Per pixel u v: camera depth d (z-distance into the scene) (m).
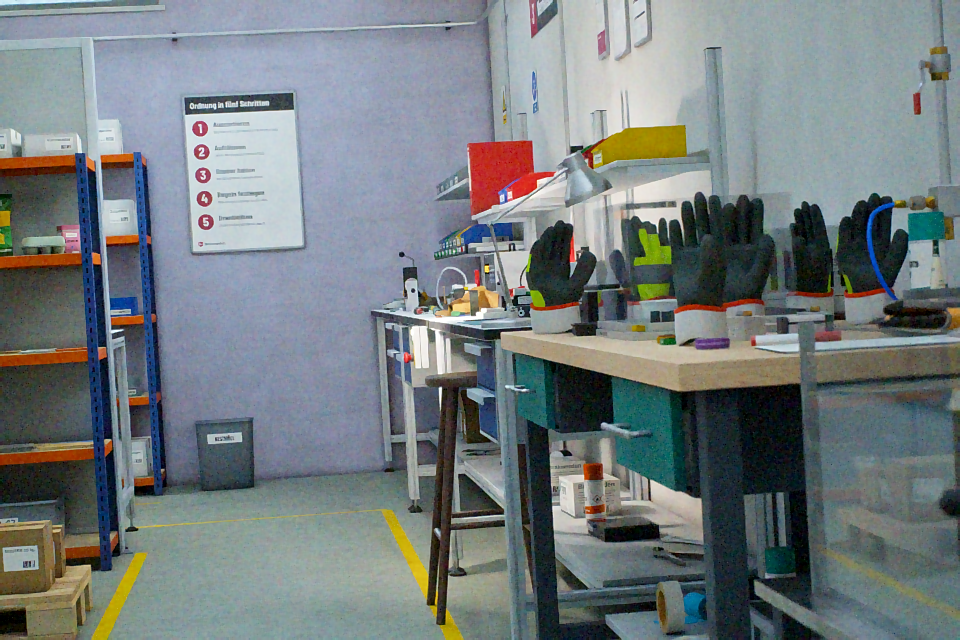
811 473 2.206
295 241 10.020
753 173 4.828
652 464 2.721
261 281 10.016
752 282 3.143
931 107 3.519
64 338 7.352
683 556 5.038
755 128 4.782
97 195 7.321
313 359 10.057
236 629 5.583
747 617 2.491
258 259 10.012
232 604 6.039
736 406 2.483
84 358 6.937
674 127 4.984
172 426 9.975
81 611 5.803
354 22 10.047
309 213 10.039
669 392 2.574
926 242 3.183
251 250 9.994
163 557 7.233
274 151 9.997
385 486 9.339
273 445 10.041
